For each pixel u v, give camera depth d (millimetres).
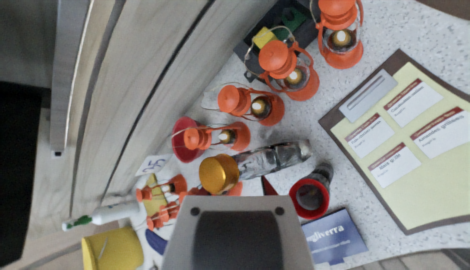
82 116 266
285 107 277
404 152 177
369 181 202
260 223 72
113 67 224
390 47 187
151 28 210
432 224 160
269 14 256
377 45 197
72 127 257
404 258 739
